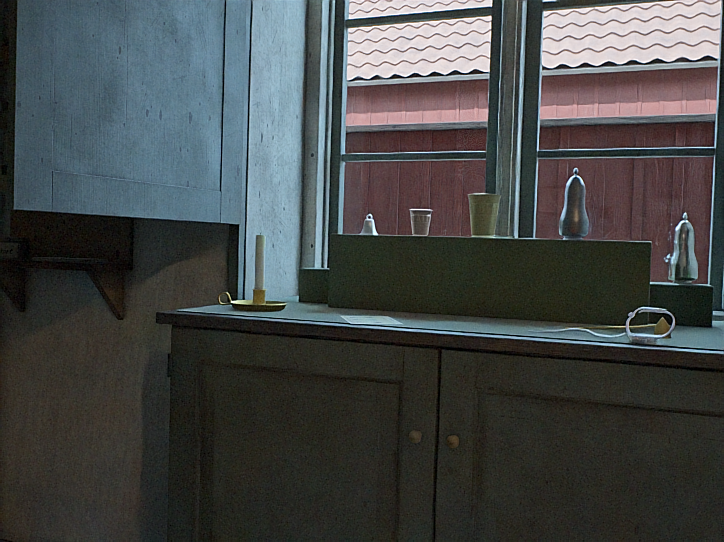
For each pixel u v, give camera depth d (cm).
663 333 126.8
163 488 192.2
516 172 187.5
